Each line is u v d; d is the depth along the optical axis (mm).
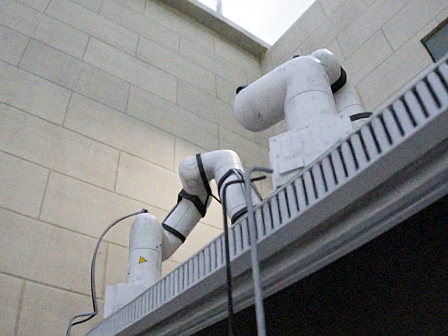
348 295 629
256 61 2854
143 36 2184
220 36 2732
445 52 1591
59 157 1452
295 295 611
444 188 337
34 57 1621
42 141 1440
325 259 428
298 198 395
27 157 1366
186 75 2230
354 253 511
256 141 2300
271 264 457
